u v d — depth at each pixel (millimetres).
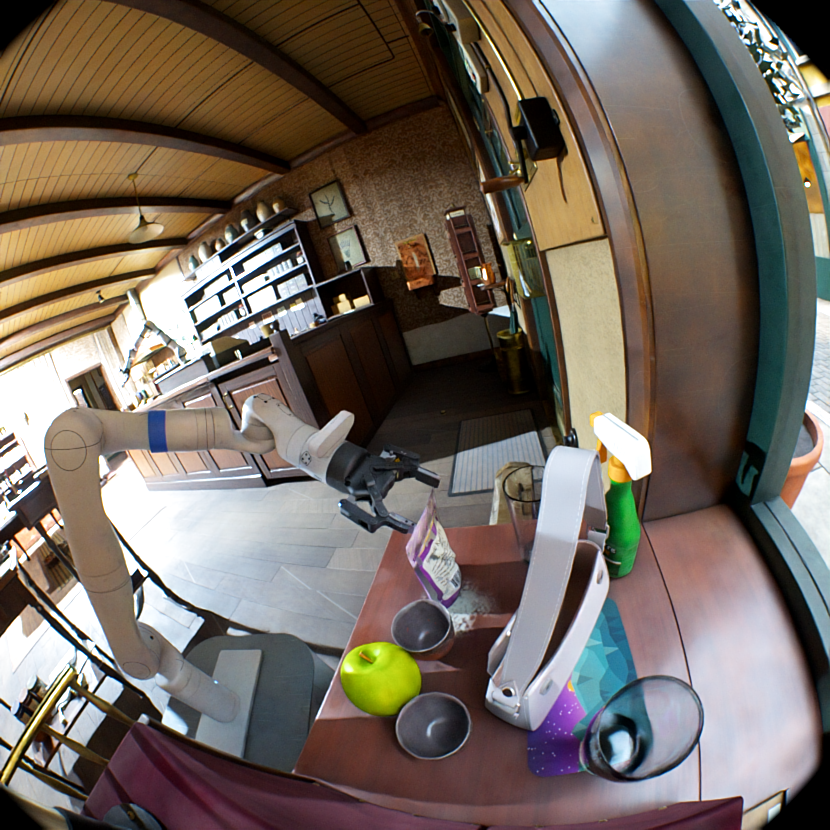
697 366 281
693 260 230
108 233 2099
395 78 1681
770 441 234
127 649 310
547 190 483
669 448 339
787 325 172
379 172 2671
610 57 138
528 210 745
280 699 502
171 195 2222
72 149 786
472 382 2810
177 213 2658
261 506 1933
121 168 1353
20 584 436
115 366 4825
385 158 2578
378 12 842
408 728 228
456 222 2449
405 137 2419
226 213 3197
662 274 253
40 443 3177
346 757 228
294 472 2013
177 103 1067
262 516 1816
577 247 490
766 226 151
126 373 2068
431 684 304
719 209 187
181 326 4234
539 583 188
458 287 3086
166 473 2609
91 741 396
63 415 253
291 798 105
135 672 314
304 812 85
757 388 253
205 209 2761
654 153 189
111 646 297
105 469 4443
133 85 671
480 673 300
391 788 185
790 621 129
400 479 476
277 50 966
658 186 207
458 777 185
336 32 971
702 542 312
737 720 91
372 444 2285
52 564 1792
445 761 207
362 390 2347
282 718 456
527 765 177
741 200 166
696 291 245
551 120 283
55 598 1327
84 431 274
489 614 374
